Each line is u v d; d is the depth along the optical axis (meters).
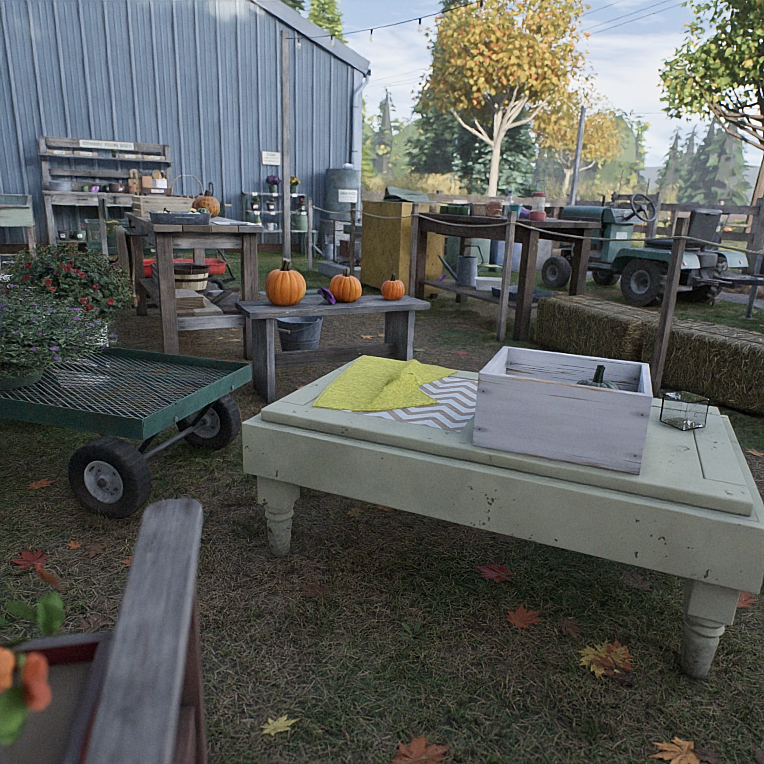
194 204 4.324
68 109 8.354
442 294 6.436
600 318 3.710
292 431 1.513
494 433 1.358
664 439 1.472
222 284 5.530
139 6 8.401
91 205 8.793
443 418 1.556
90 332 2.111
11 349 1.772
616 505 1.232
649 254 5.845
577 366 1.532
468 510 1.367
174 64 8.785
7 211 7.545
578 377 1.538
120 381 2.123
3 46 7.851
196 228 3.251
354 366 1.979
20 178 8.322
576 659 1.342
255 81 9.343
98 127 8.572
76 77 8.296
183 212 3.567
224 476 2.140
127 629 0.571
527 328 4.396
